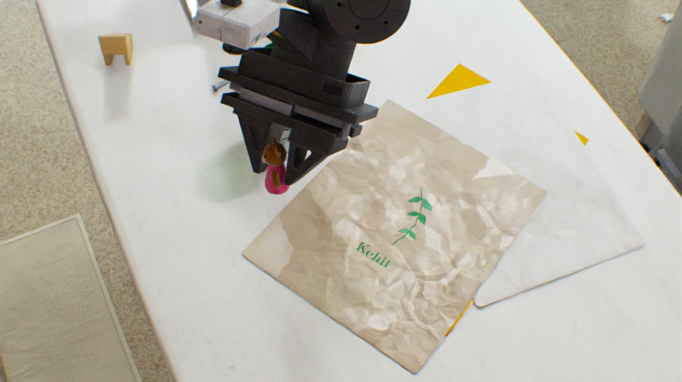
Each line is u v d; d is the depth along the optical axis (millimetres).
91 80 951
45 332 1542
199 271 815
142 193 864
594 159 928
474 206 875
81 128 911
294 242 840
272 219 856
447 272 827
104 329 1555
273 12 454
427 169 900
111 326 1560
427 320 797
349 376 762
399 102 958
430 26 1035
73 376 1495
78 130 914
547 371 775
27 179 1748
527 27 1047
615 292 829
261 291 807
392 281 818
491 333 796
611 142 945
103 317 1570
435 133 930
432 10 1053
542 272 835
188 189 871
